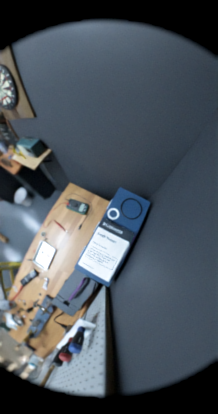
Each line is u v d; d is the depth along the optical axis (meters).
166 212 0.309
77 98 0.295
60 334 0.464
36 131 0.596
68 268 0.671
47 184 1.593
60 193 1.846
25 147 0.622
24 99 0.311
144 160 0.460
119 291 0.309
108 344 0.110
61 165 0.933
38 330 0.428
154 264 0.218
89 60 0.129
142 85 0.177
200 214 0.143
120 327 0.148
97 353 0.085
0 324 0.335
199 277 0.084
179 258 0.146
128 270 0.365
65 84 0.236
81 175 0.925
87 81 0.214
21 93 0.267
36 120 0.485
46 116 0.435
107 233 0.436
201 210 0.144
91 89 0.244
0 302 0.413
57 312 0.547
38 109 0.393
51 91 0.274
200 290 0.070
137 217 0.471
